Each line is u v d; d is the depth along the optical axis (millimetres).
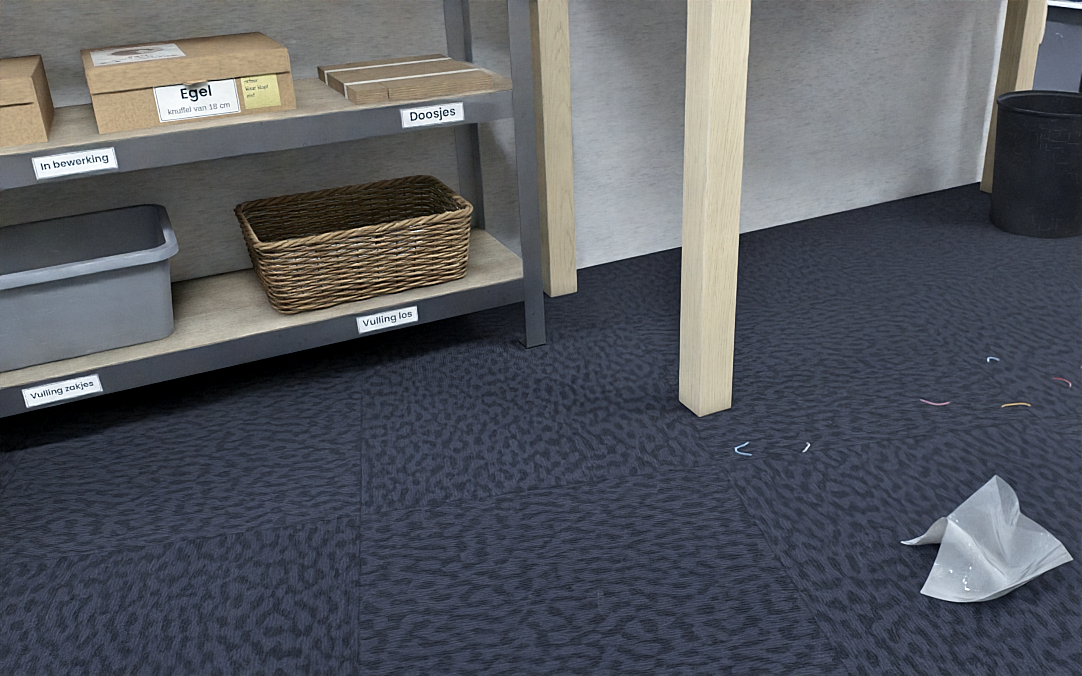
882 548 1151
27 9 1419
